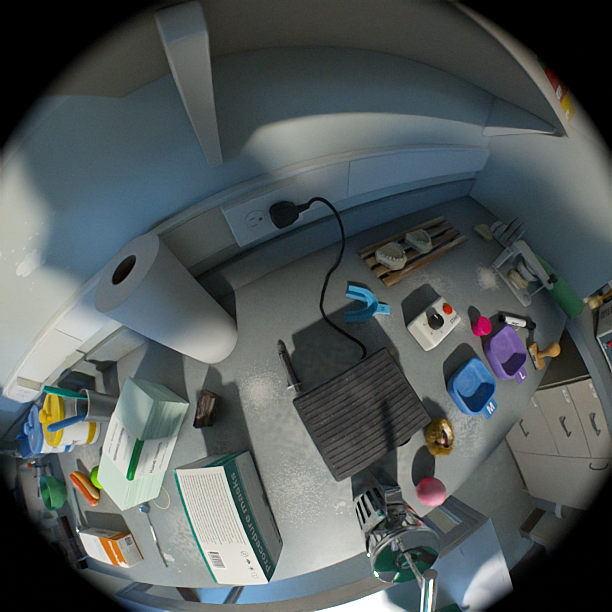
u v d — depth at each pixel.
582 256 0.221
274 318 0.373
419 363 0.309
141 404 0.222
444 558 0.136
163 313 0.185
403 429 0.192
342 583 0.519
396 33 0.050
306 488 0.238
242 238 0.274
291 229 0.375
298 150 0.241
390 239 0.413
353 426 0.202
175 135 0.147
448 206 0.498
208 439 0.281
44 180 0.074
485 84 0.120
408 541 0.094
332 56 0.125
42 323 0.175
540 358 0.249
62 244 0.141
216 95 0.130
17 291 0.110
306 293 0.391
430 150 0.295
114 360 0.351
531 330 0.295
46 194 0.086
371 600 0.113
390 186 0.386
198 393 0.319
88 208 0.141
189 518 0.146
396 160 0.292
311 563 0.168
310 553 0.179
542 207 0.296
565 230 0.251
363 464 0.181
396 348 0.325
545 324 0.293
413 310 0.354
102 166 0.119
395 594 0.112
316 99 0.178
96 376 0.344
